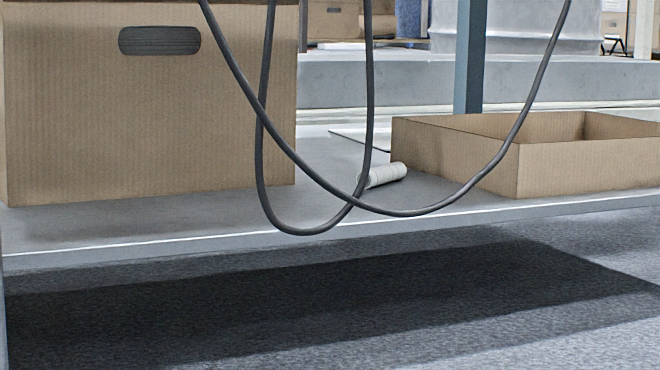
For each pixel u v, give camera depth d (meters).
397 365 0.975
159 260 1.343
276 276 1.284
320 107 1.974
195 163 0.993
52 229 0.820
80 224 0.842
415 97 2.087
